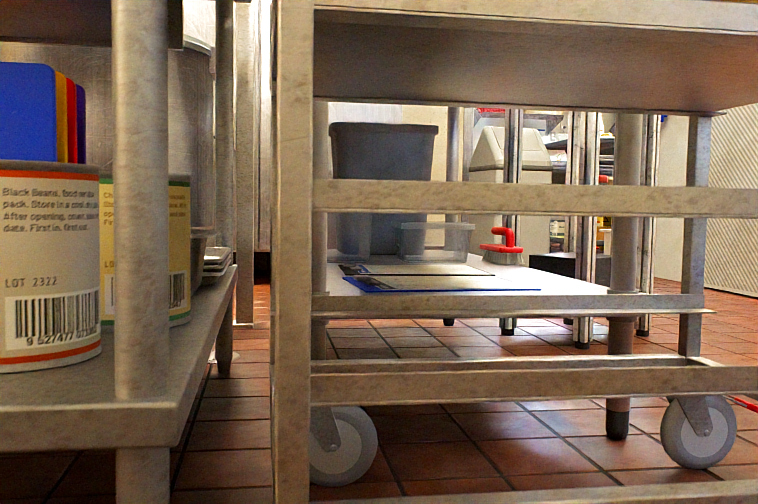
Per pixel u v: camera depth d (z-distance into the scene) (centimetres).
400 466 109.2
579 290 128.0
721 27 57.2
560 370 57.2
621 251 121.1
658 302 108.9
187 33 326.2
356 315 98.4
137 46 51.3
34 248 60.5
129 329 52.7
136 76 51.4
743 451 118.6
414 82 84.0
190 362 65.5
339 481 99.4
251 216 225.9
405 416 135.1
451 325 238.0
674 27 56.6
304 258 50.8
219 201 163.3
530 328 235.7
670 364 110.3
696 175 108.7
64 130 93.9
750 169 327.4
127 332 52.8
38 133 88.7
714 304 303.5
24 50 169.6
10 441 50.9
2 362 59.9
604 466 110.7
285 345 51.0
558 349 201.5
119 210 52.4
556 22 55.0
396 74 79.1
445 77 80.4
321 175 111.8
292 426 51.5
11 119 88.1
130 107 51.6
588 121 197.5
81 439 51.6
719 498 57.4
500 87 86.6
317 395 54.2
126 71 51.4
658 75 77.1
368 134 205.6
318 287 112.9
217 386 154.8
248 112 223.4
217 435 122.4
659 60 69.3
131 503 53.7
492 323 244.4
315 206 53.1
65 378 58.9
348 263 157.7
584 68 73.9
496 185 55.2
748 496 57.9
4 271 59.4
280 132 49.9
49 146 89.0
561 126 932.9
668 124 408.5
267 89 333.6
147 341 53.0
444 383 55.7
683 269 111.5
